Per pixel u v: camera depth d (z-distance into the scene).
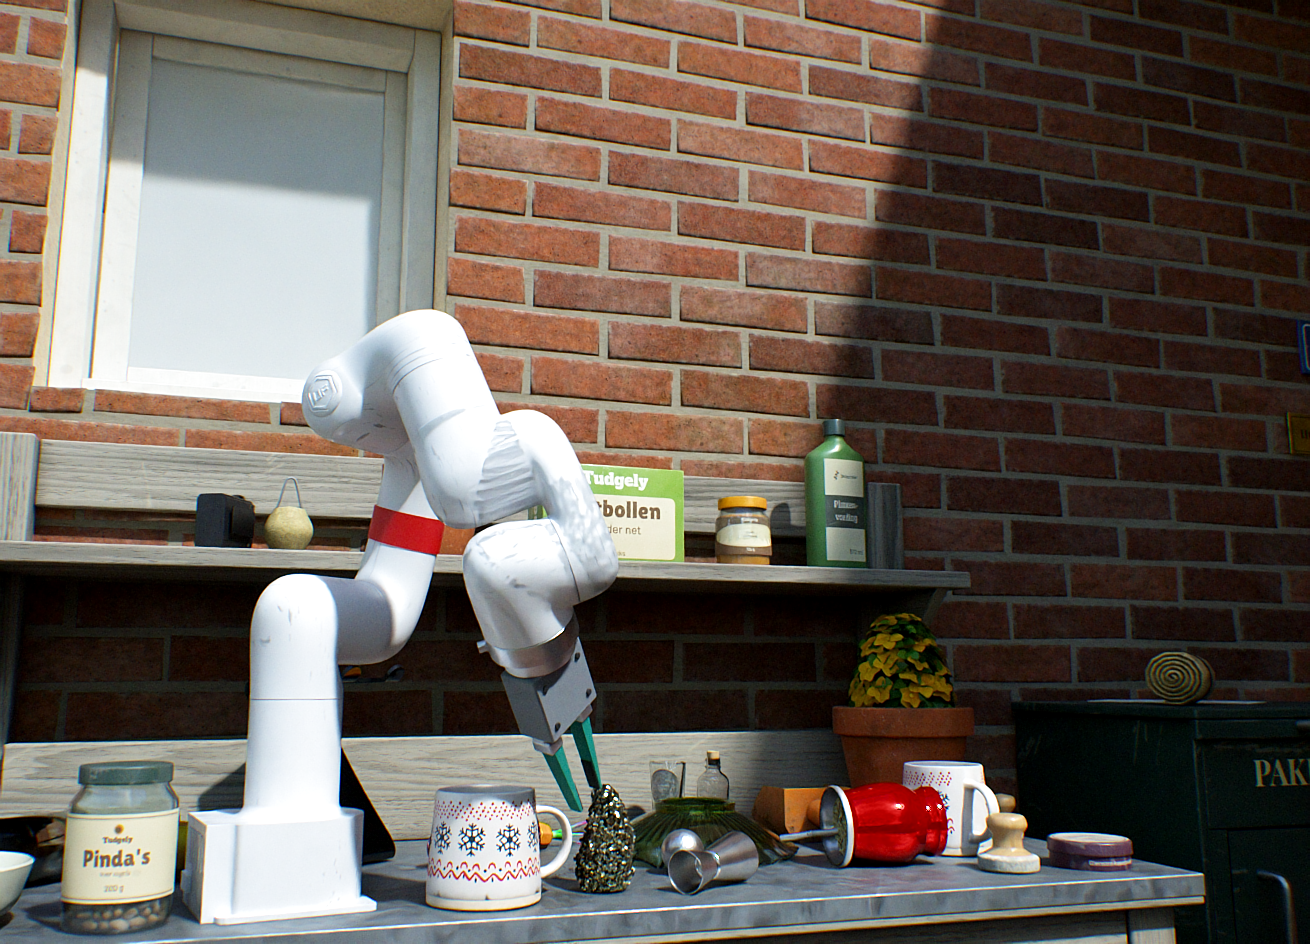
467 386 0.993
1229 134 2.144
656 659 1.631
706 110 1.800
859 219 1.858
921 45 1.953
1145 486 1.952
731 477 1.711
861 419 1.798
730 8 1.846
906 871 1.196
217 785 1.353
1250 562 1.994
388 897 1.053
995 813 1.216
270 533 1.365
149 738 1.414
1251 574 1.991
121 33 1.721
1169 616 1.920
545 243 1.680
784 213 1.816
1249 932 1.437
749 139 1.816
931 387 1.850
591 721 1.588
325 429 1.040
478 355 1.620
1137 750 1.544
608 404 1.672
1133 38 2.106
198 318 1.699
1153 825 1.511
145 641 1.428
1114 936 1.170
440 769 1.436
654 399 1.693
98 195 1.617
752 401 1.742
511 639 0.943
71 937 0.892
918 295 1.866
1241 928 1.434
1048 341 1.936
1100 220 2.014
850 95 1.889
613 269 1.707
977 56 1.987
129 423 1.464
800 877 1.159
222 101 1.761
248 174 1.756
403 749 1.426
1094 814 1.614
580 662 1.012
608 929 0.989
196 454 1.457
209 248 1.720
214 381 1.683
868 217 1.864
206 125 1.748
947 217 1.911
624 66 1.769
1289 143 2.189
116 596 1.425
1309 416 2.081
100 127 1.620
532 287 1.664
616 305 1.698
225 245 1.728
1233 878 1.443
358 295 1.779
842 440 1.633
